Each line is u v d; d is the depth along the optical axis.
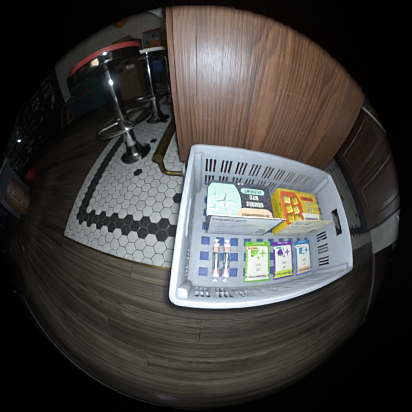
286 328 0.307
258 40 0.069
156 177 0.682
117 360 0.198
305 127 0.250
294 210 0.336
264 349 0.265
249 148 0.386
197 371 0.223
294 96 0.180
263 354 0.247
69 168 0.804
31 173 0.780
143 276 0.458
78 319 0.283
